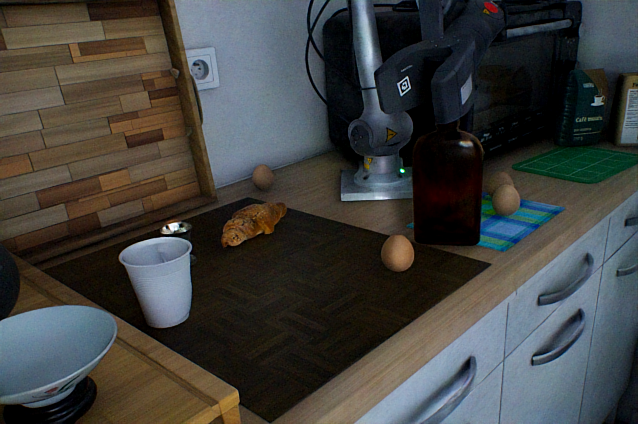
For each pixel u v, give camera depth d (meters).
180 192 1.047
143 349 0.538
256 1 1.116
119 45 0.921
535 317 0.894
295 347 0.608
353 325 0.641
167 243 0.678
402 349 0.597
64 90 0.871
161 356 0.525
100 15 0.893
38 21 0.830
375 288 0.719
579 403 1.234
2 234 0.839
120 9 0.914
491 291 0.708
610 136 1.294
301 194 1.085
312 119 1.311
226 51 1.094
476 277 0.736
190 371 0.501
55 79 0.859
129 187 0.972
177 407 0.457
